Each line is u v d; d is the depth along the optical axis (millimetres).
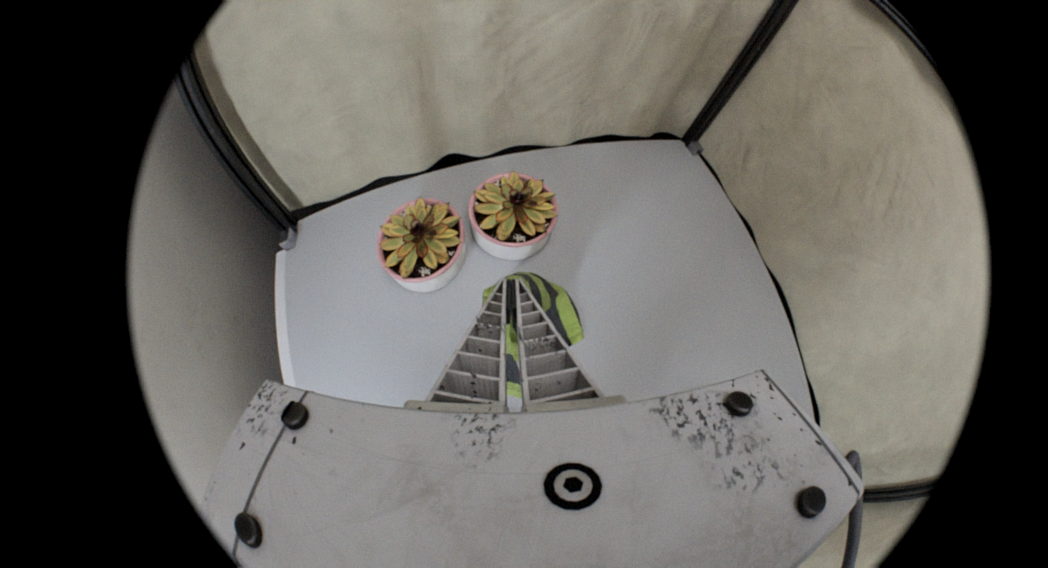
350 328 329
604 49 344
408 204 351
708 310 462
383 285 364
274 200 277
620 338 410
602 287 435
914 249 175
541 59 336
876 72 120
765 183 487
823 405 422
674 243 499
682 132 629
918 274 169
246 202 330
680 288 465
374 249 380
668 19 299
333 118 264
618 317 422
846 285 357
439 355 349
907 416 153
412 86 291
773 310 503
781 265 511
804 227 422
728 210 579
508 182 397
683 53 373
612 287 439
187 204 122
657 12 284
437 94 340
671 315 442
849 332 347
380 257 325
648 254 476
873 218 259
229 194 259
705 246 516
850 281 345
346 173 364
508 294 134
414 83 289
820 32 185
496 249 387
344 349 316
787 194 453
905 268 203
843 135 267
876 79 130
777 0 201
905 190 167
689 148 627
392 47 216
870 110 182
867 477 212
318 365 294
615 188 518
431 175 449
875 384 270
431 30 234
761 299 505
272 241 449
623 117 534
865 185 255
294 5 77
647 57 383
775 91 369
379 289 361
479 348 96
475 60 295
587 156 536
